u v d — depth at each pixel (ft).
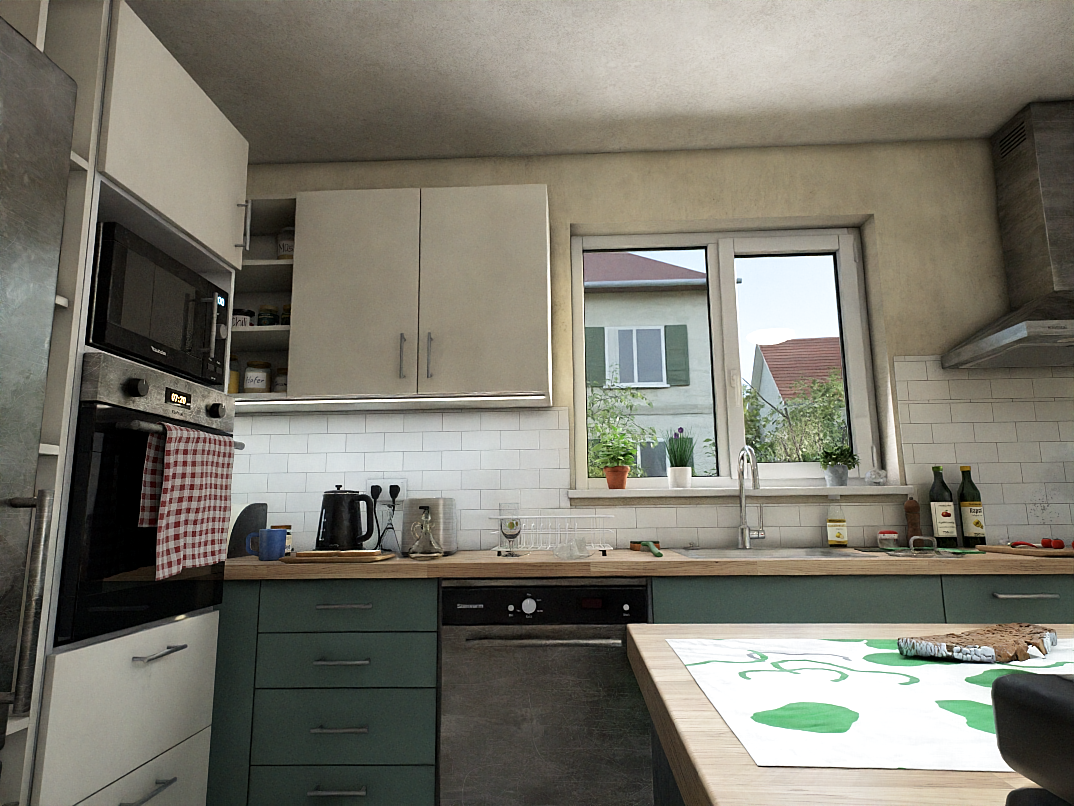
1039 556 6.224
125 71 5.000
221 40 6.846
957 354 8.005
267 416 8.643
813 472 8.571
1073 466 8.092
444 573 6.216
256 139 8.629
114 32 4.926
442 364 7.516
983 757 1.219
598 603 6.155
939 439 8.213
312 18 6.553
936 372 8.346
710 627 2.602
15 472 3.622
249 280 8.440
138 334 5.095
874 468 8.549
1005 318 7.983
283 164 9.224
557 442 8.419
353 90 7.655
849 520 8.107
